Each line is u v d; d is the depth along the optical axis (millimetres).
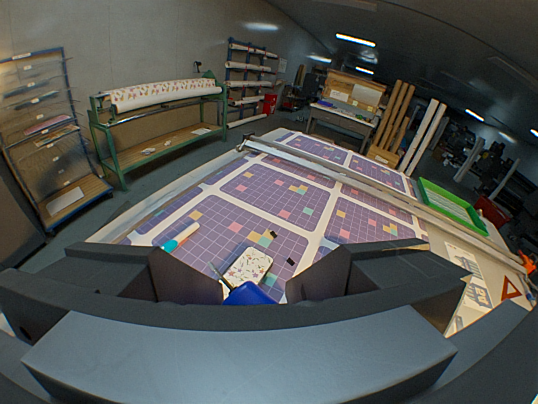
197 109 2897
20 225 715
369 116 4148
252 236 523
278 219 596
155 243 434
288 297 109
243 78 3549
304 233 570
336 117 2572
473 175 6590
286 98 5943
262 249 496
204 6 1812
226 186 676
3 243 582
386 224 684
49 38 611
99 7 818
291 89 5854
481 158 3856
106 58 1222
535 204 2137
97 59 1143
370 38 3718
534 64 916
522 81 1443
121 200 1617
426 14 1534
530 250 2588
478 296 461
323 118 2661
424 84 6872
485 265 598
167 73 2029
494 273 565
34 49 548
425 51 2962
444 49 2342
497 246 645
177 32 1769
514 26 687
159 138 2295
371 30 3113
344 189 821
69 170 1389
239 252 474
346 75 2508
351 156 1175
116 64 1361
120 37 1212
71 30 742
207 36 2210
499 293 476
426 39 2341
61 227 1162
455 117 11335
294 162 855
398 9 1756
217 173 731
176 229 485
